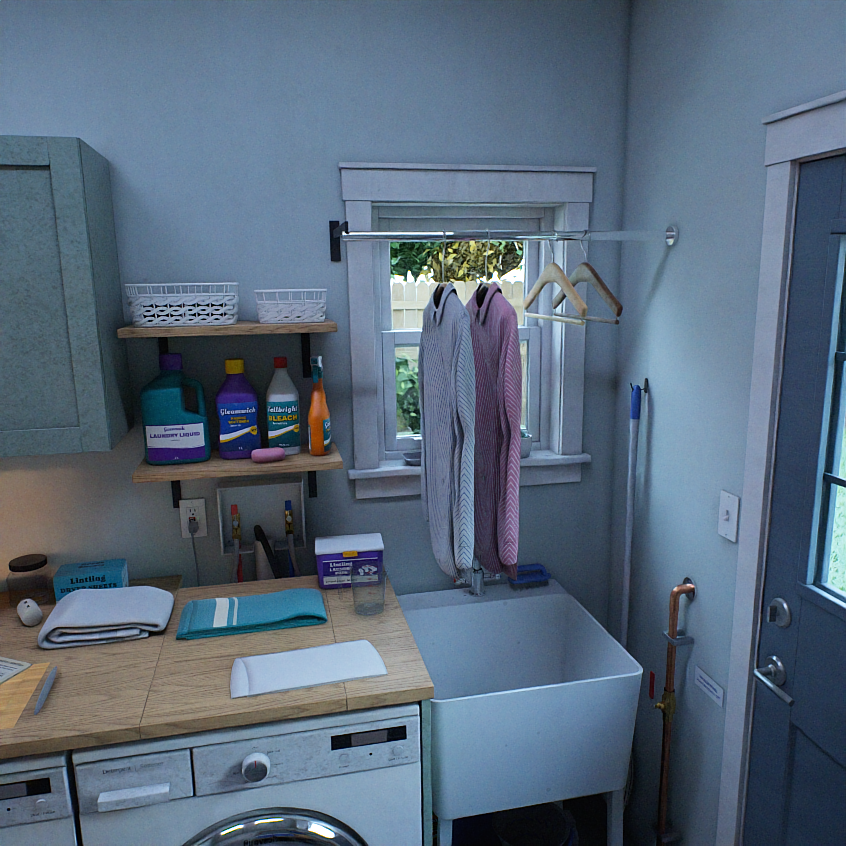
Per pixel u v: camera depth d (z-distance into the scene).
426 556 2.258
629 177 2.126
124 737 1.381
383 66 1.952
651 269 2.035
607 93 2.097
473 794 1.759
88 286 1.607
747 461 1.647
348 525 2.184
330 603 1.897
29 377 1.624
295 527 2.143
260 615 1.784
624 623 2.227
